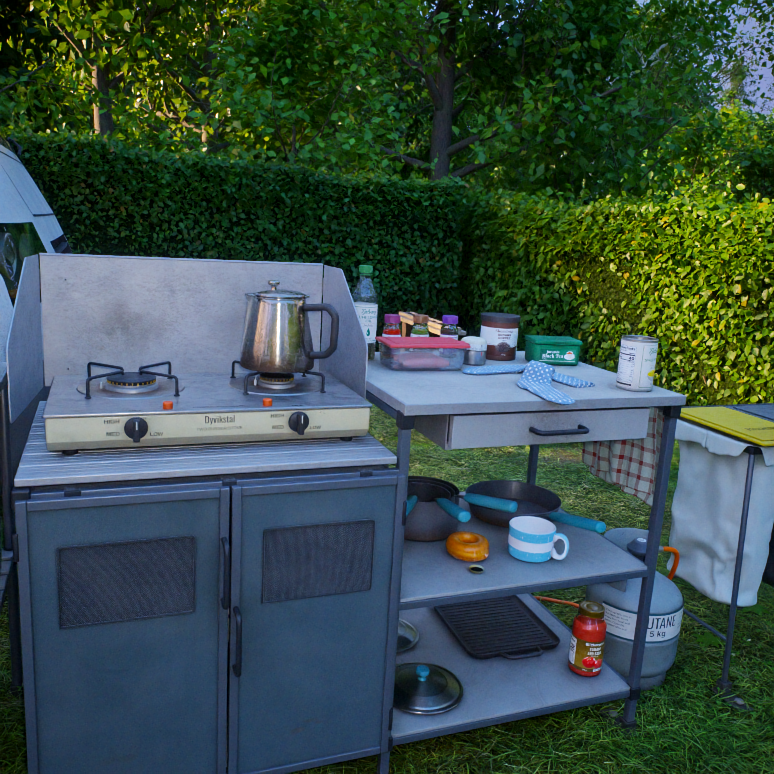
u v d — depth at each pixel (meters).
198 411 1.287
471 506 1.841
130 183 5.199
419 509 1.661
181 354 1.670
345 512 1.319
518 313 5.729
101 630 1.208
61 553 1.161
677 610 1.840
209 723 1.314
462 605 1.994
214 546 1.247
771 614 2.309
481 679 1.680
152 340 1.642
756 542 1.874
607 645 1.869
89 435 1.235
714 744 1.683
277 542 1.285
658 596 1.841
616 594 1.855
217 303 1.674
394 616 1.397
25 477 1.139
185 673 1.277
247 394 1.420
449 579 1.507
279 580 1.301
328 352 1.470
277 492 1.260
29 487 1.144
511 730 1.699
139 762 1.283
